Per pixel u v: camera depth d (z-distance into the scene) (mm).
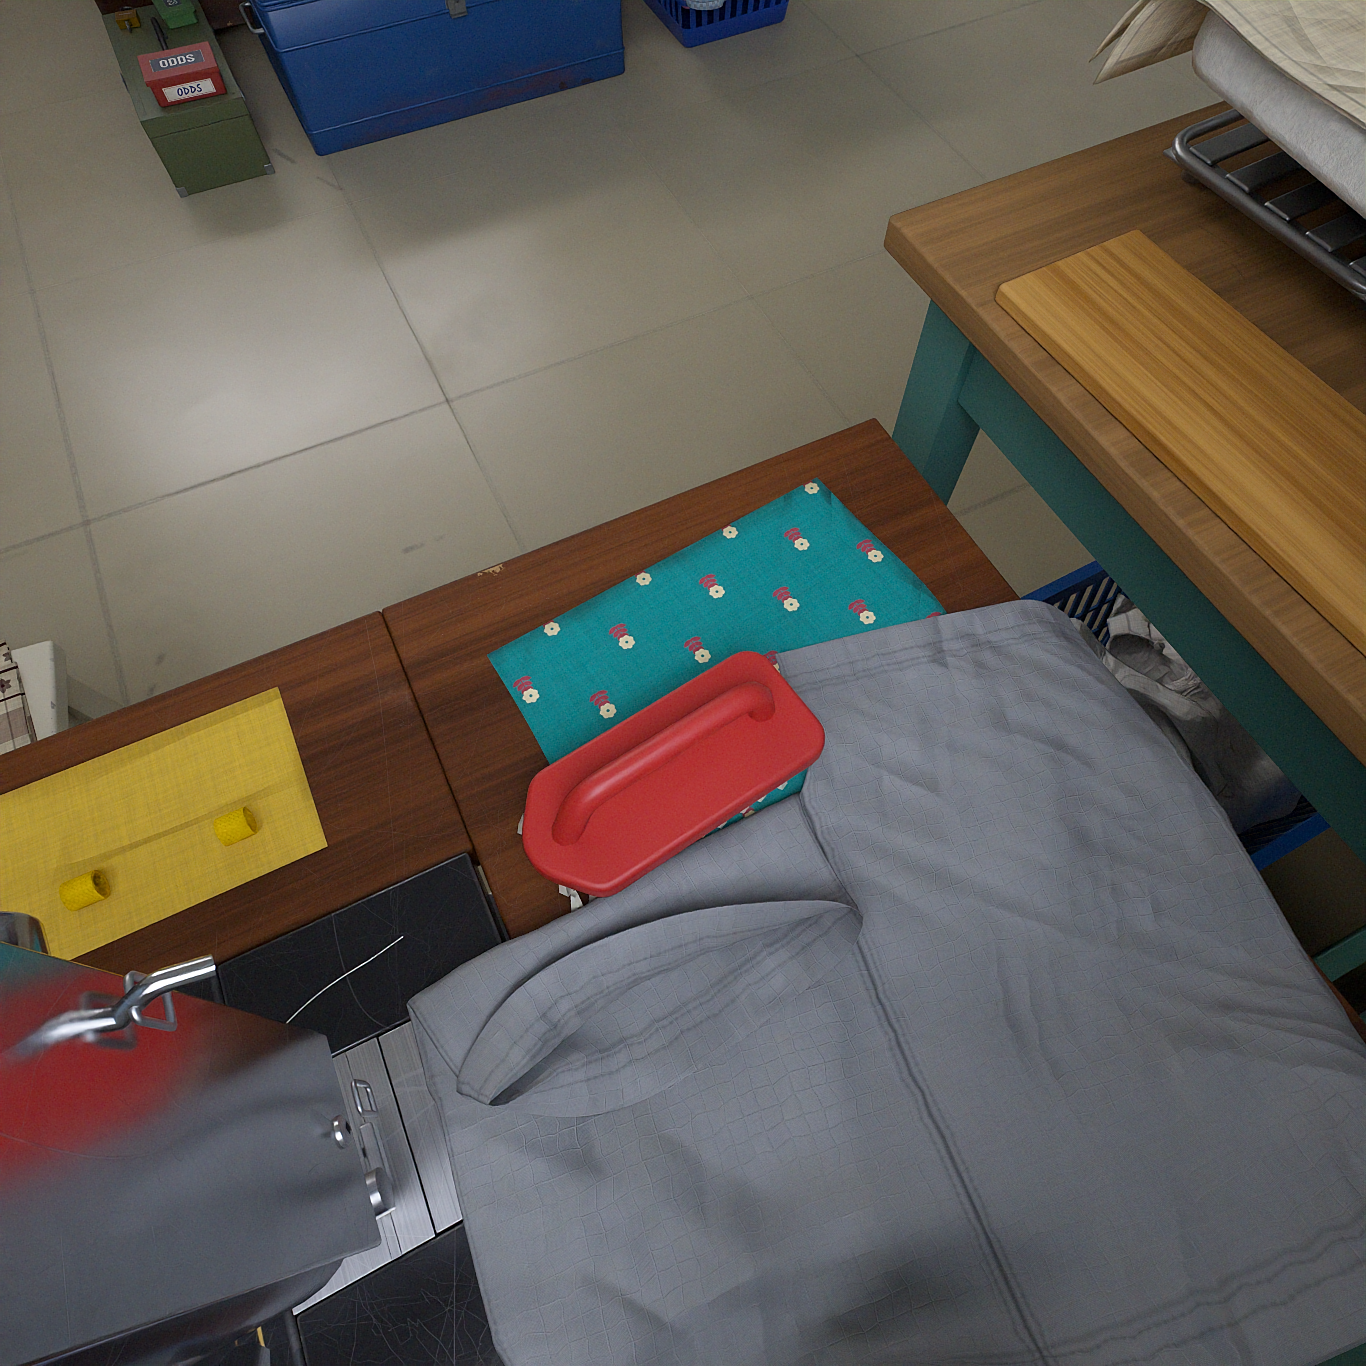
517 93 1916
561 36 1865
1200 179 521
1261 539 409
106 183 1801
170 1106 151
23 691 752
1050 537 1385
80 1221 119
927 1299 296
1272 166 519
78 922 356
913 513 454
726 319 1618
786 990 336
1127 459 444
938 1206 304
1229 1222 286
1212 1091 305
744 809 375
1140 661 953
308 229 1737
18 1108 117
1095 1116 306
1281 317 492
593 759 353
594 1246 296
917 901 356
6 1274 104
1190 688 913
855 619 423
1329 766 450
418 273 1677
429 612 426
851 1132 314
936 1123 315
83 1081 132
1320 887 1126
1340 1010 329
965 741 389
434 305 1636
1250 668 470
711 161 1839
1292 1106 295
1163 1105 306
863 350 1580
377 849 371
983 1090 315
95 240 1719
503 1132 311
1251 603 407
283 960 342
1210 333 469
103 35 2054
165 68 1644
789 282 1665
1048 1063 320
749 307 1633
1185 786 382
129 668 1277
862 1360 286
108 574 1354
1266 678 463
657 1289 292
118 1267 122
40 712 745
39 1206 113
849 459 471
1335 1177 279
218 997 336
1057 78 1974
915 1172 308
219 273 1676
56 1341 107
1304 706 449
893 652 412
